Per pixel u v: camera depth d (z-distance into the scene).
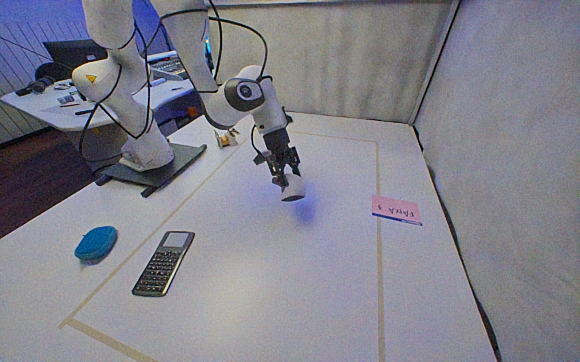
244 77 0.546
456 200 0.653
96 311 0.472
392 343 0.418
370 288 0.502
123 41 0.616
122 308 0.476
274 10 1.117
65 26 3.135
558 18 0.413
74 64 2.054
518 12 0.526
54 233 0.645
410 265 0.546
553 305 0.329
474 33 0.724
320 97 1.301
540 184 0.379
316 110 1.361
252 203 0.734
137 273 0.540
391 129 1.180
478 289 0.481
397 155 0.965
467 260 0.537
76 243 0.615
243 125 1.253
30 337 0.435
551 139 0.374
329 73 1.216
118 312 0.470
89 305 0.482
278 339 0.426
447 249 0.581
